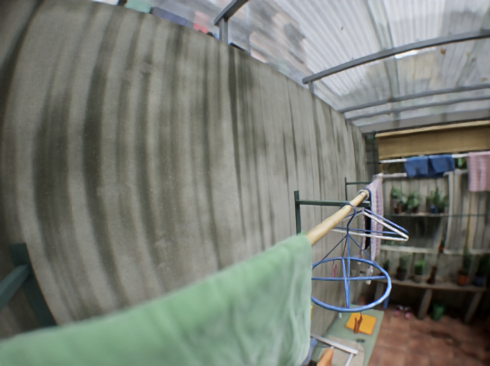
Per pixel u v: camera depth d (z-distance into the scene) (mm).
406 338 1176
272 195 699
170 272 378
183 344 98
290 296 215
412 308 1596
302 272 238
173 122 416
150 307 102
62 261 193
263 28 4992
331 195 1178
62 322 150
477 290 890
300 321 229
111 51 275
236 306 144
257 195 636
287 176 784
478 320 792
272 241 684
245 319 152
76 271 212
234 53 581
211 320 122
